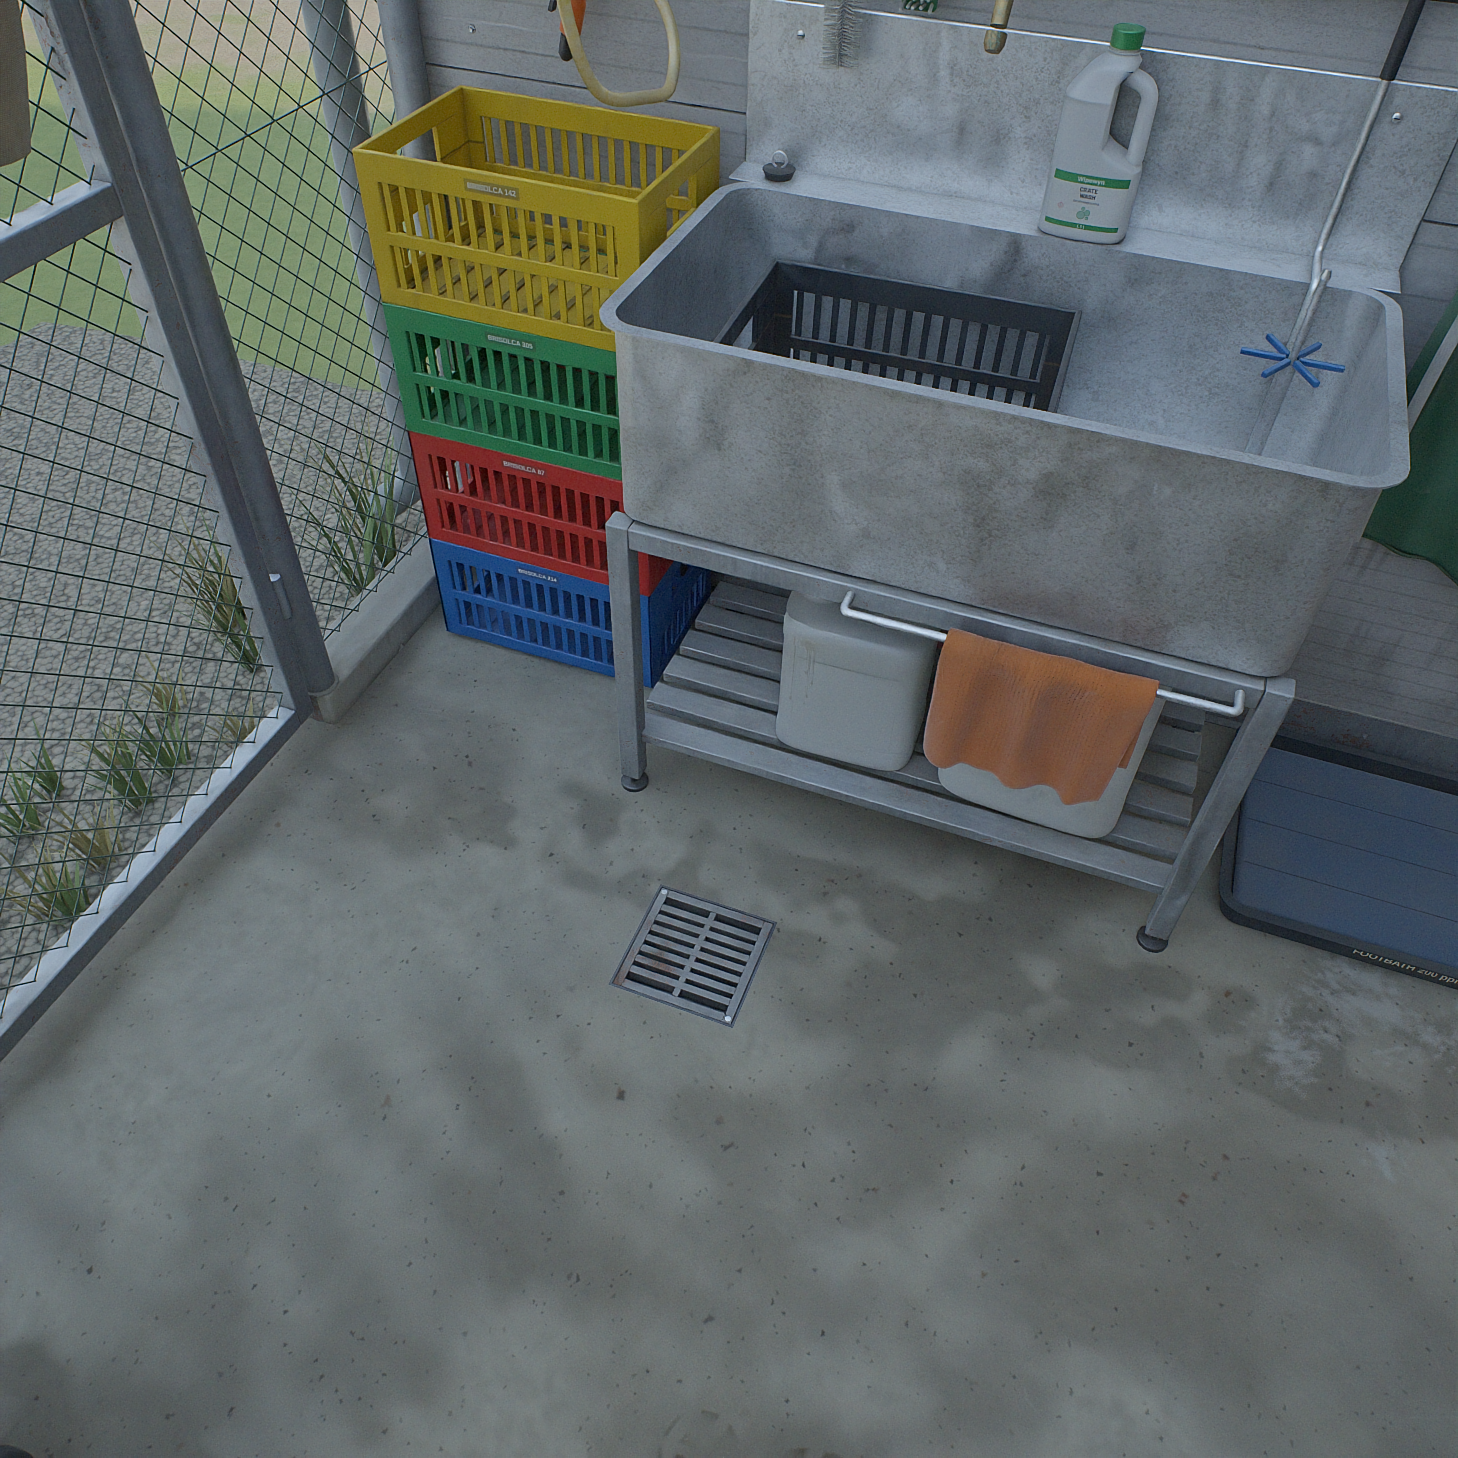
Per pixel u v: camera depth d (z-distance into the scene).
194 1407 1.350
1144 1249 1.498
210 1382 1.369
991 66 1.569
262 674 2.202
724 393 1.423
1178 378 1.674
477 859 1.907
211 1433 1.332
